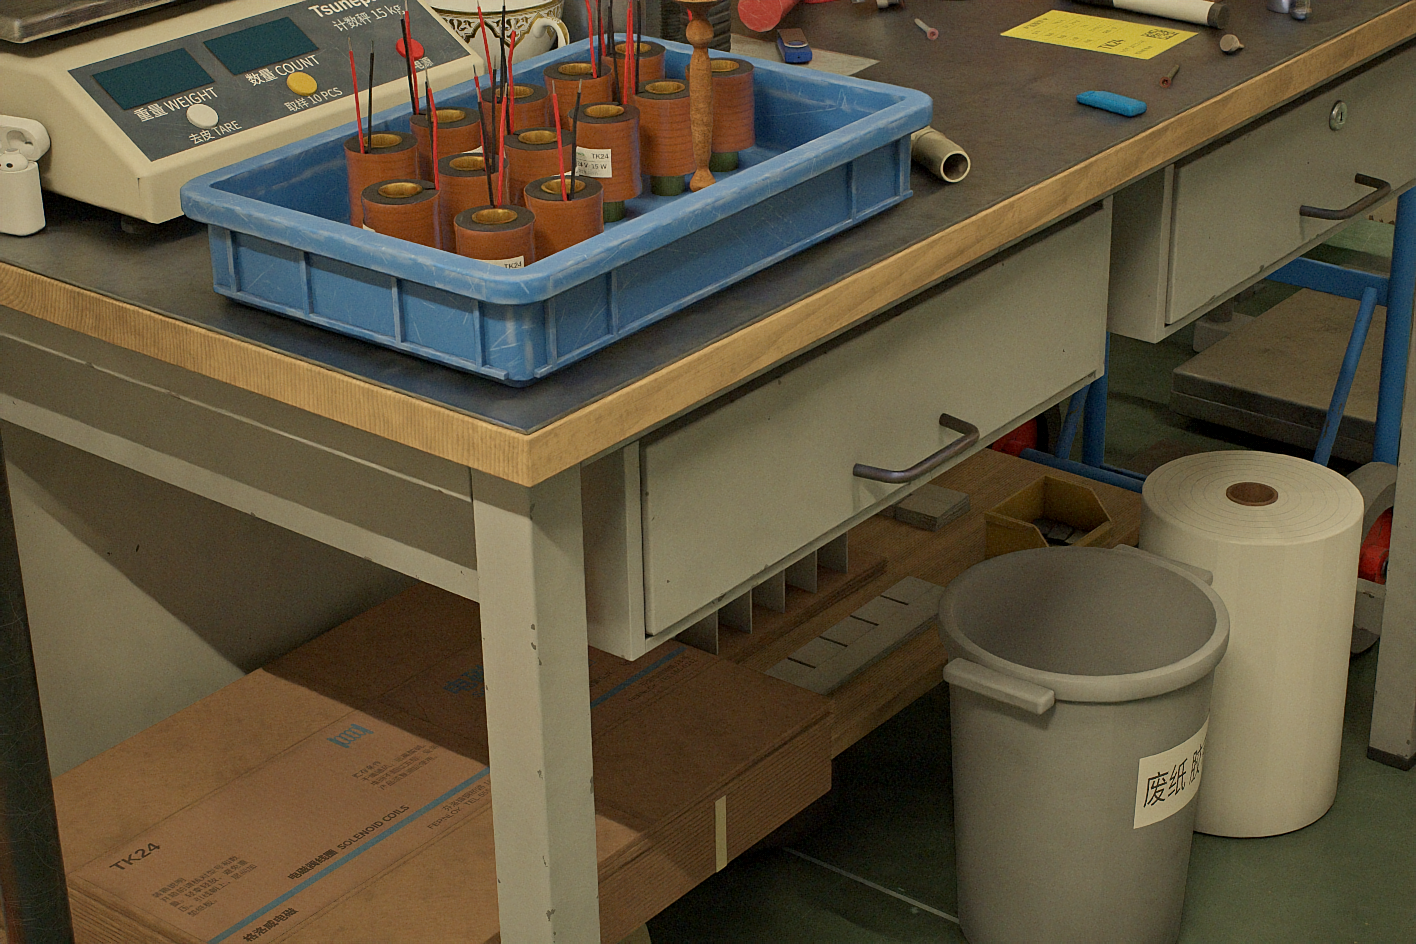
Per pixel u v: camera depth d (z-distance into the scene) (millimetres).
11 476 1931
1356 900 2237
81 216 1535
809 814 2309
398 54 1623
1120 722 2009
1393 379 2630
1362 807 2369
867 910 2237
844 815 2372
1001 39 1836
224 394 1435
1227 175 1813
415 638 2146
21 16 1485
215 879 1834
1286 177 1887
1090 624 2202
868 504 1553
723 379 1359
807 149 1417
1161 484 2308
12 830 1244
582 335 1308
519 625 1345
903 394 1552
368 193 1340
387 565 1517
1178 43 1818
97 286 1431
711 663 2100
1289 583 2217
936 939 2197
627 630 1405
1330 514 2248
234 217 1351
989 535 2416
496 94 1488
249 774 1959
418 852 1861
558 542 1335
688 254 1362
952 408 1601
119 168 1475
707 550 1434
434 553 1486
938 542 2464
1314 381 3042
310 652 2128
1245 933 2197
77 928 1852
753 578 1484
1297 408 2994
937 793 2403
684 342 1343
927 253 1484
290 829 1890
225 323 1379
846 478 1526
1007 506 2433
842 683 2225
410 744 1994
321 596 2228
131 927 1804
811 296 1407
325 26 1612
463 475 1332
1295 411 2997
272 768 1966
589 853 1426
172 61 1532
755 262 1412
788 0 1830
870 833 2345
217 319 1384
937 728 2507
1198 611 2121
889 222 1501
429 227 1337
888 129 1461
